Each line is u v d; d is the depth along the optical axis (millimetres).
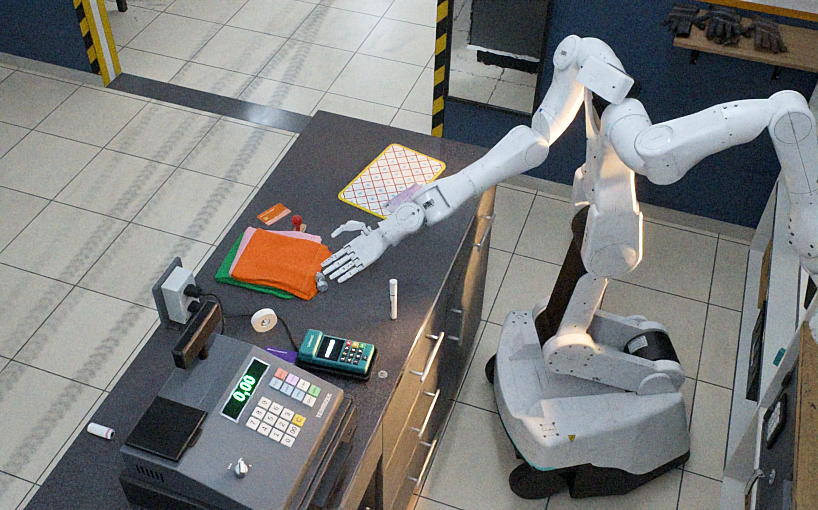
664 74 3403
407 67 4723
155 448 1714
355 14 5114
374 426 2007
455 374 3018
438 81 3794
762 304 3176
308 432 1827
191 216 3861
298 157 2702
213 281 2325
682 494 2916
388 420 2125
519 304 3512
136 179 4036
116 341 3353
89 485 1892
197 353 1828
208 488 1698
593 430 2648
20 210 3876
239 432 1782
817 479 1968
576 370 2656
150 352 2153
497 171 2268
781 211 3223
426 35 4958
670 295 3556
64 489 1885
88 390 3190
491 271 3641
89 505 1859
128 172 4071
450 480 2944
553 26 3430
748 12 3126
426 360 2412
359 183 2611
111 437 1971
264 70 4687
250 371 1873
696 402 3182
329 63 4742
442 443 3047
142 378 2097
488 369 3124
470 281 2808
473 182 2254
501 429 3090
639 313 3485
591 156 2182
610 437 2677
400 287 2318
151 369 2116
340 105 4467
